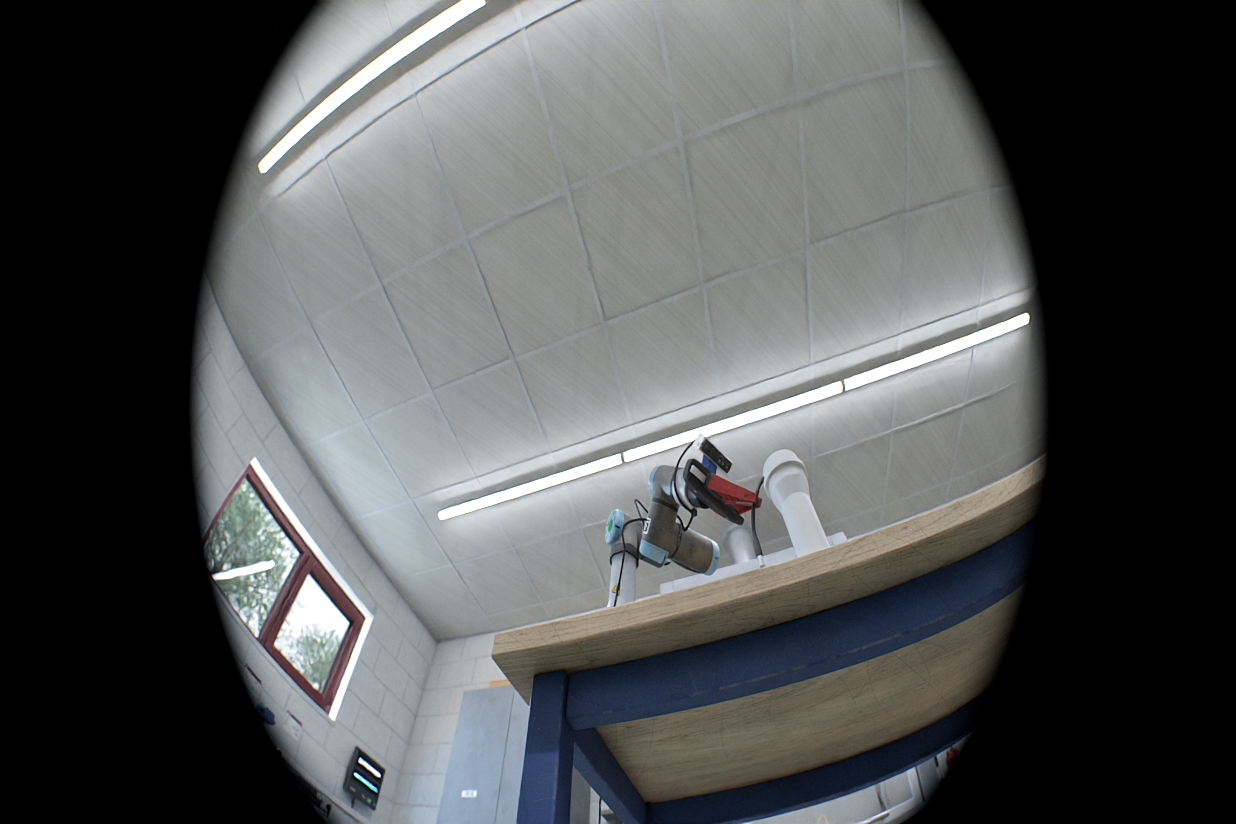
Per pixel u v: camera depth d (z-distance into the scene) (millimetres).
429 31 1524
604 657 490
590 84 1685
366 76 1585
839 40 1573
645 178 1867
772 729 603
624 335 2236
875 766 659
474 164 1829
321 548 2656
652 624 458
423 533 2976
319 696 2401
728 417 2492
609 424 2514
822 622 441
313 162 1777
